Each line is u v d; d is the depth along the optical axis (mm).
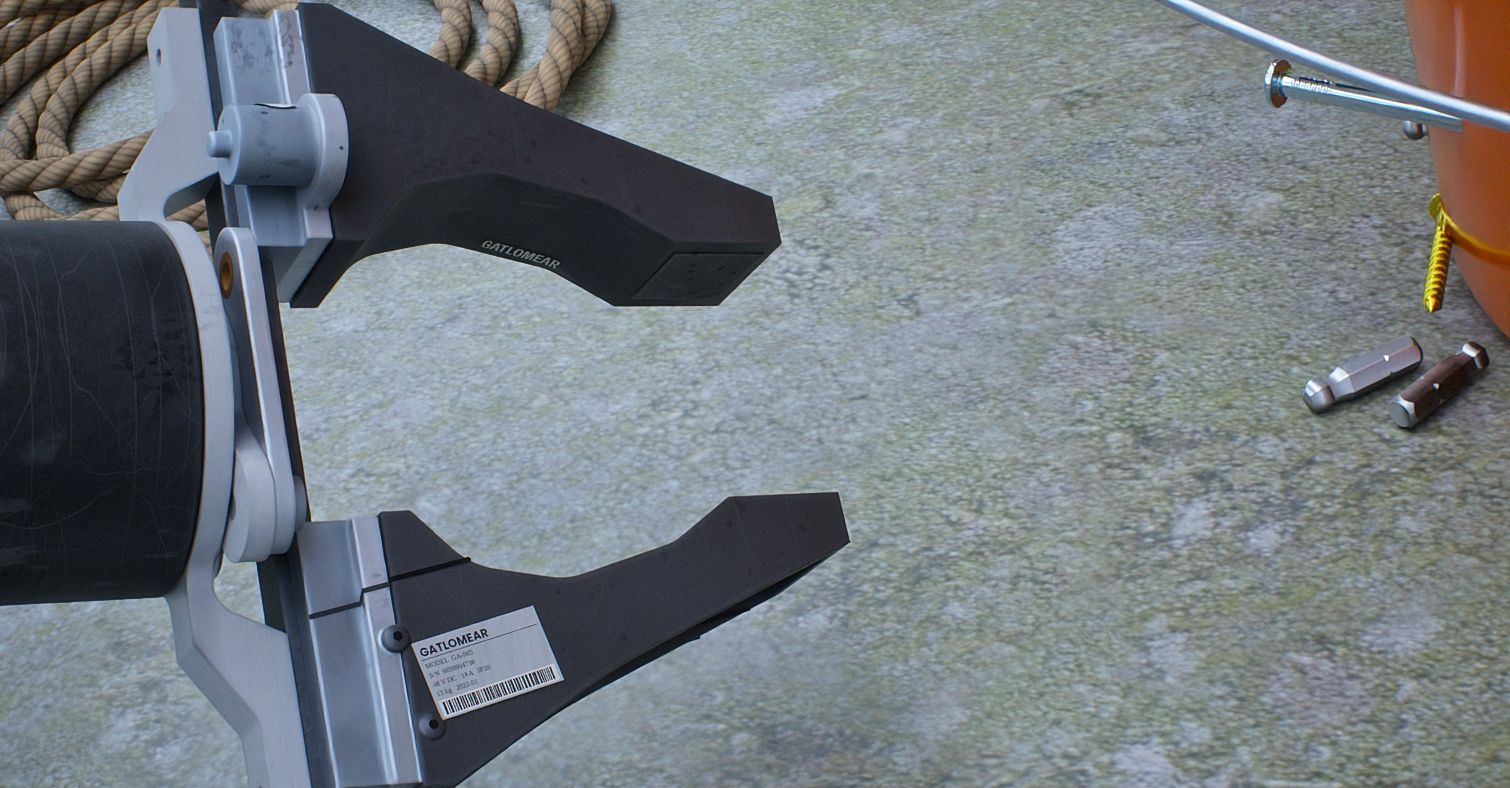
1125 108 596
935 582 471
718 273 432
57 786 470
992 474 494
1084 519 478
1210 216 553
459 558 377
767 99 631
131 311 352
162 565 361
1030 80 615
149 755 472
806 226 579
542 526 507
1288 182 558
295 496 359
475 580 376
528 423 537
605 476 517
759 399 529
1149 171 572
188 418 352
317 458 541
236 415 365
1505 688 422
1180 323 523
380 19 709
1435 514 460
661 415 530
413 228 416
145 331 351
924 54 635
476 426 539
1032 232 560
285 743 361
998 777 428
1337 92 479
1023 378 518
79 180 641
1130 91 602
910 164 593
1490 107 428
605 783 444
